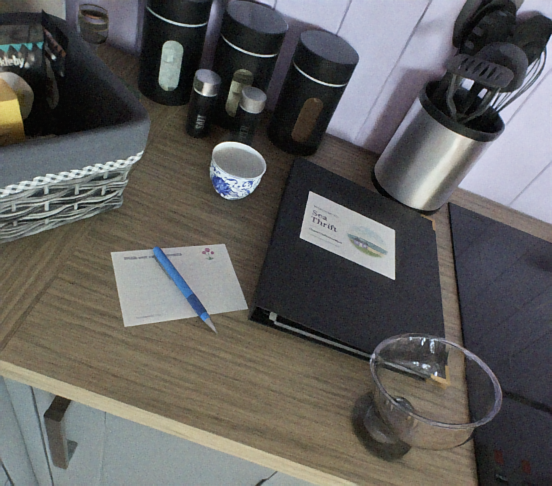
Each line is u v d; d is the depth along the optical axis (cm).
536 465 52.6
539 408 58.3
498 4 64.5
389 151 76.3
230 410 46.3
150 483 72.4
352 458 47.0
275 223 63.8
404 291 62.5
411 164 72.4
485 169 84.9
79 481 78.9
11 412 58.8
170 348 48.7
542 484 51.2
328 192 69.9
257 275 59.0
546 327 69.0
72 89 58.1
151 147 68.9
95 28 68.8
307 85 69.4
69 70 57.4
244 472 58.9
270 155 76.8
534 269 77.8
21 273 49.1
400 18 70.1
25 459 73.4
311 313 53.7
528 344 65.4
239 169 68.8
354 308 56.9
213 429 44.6
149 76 73.7
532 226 87.6
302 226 62.6
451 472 49.3
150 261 55.2
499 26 66.6
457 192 87.4
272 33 66.1
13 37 46.9
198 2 65.4
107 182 53.3
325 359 53.8
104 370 45.1
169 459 61.8
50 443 54.1
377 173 79.3
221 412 45.9
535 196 86.6
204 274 56.4
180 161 68.8
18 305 46.7
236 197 65.0
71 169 46.4
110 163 49.5
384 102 79.9
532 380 61.1
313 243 61.3
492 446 52.5
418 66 74.5
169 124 73.9
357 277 60.6
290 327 54.2
